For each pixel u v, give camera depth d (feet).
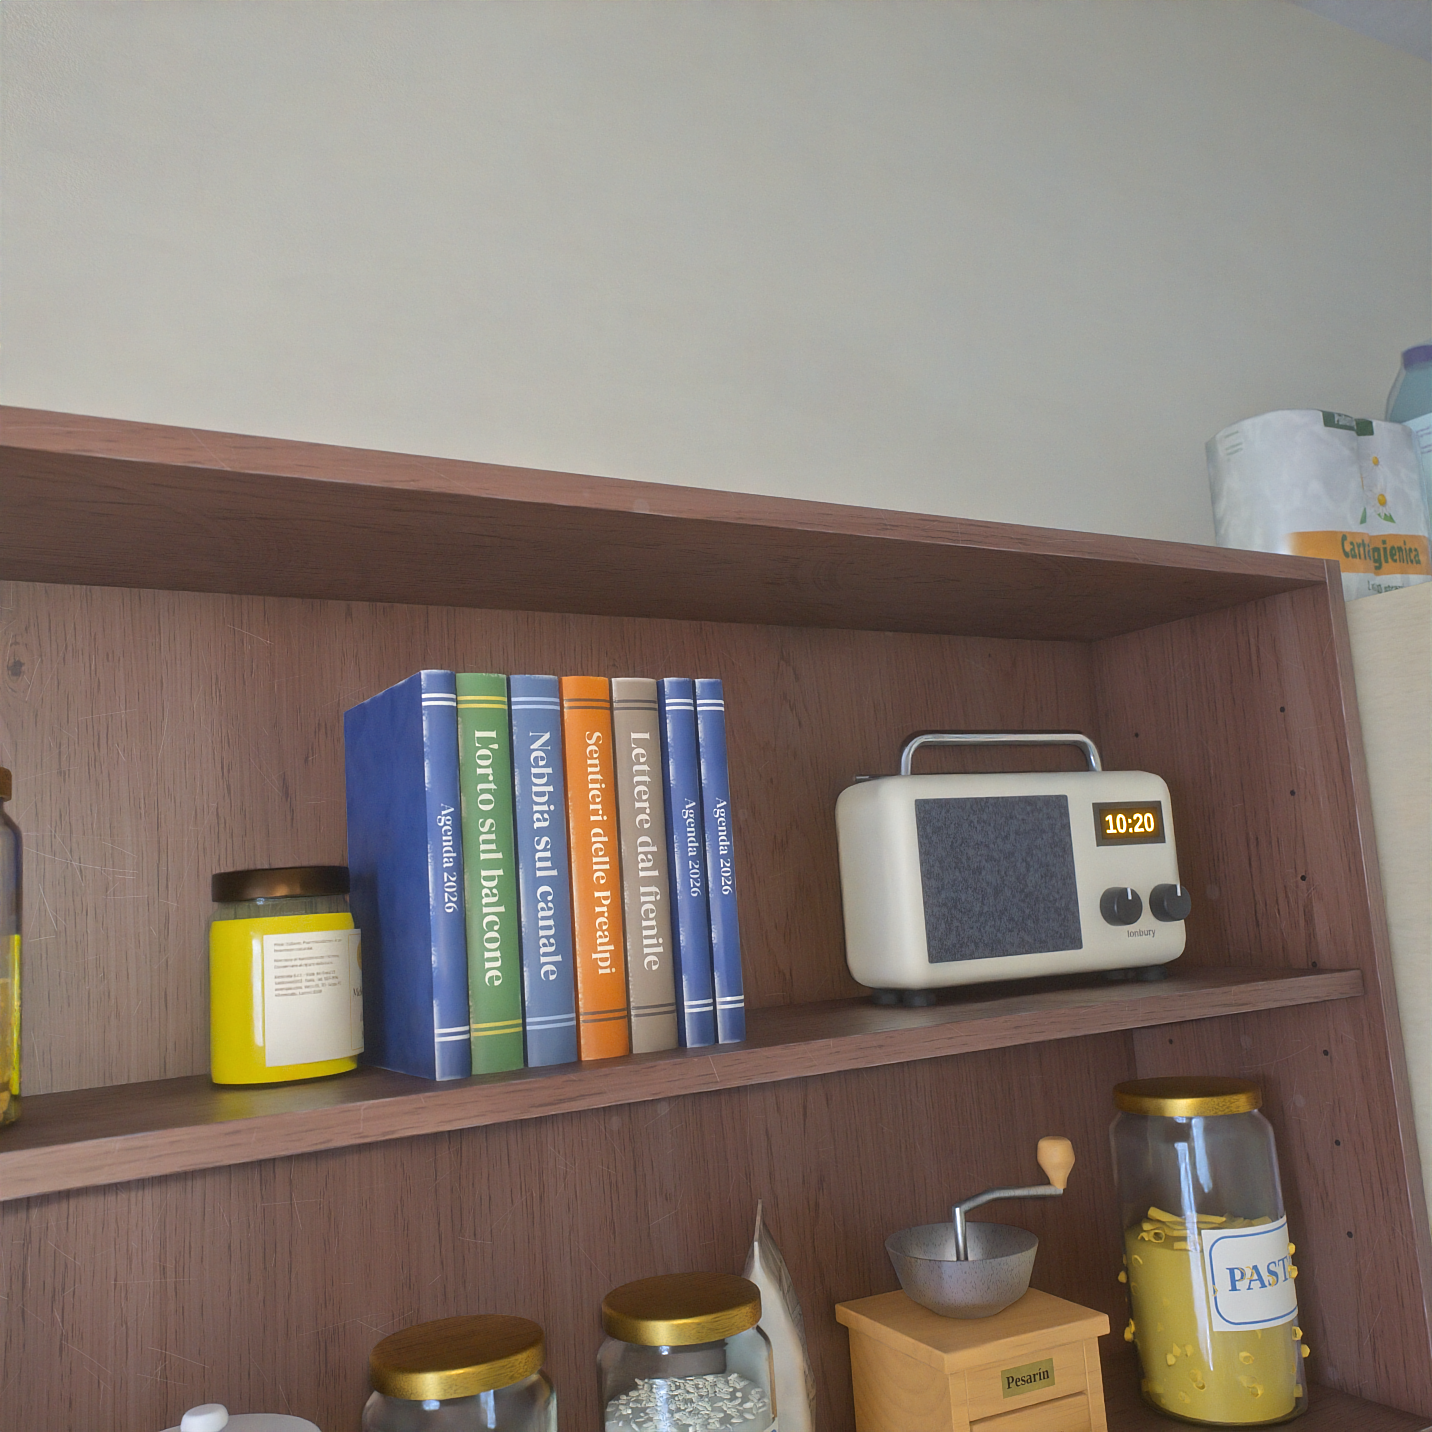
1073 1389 2.798
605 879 2.407
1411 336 5.252
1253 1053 3.479
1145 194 4.558
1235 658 3.535
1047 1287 3.525
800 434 3.663
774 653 3.378
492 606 2.979
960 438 3.964
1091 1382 2.819
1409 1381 3.128
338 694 2.801
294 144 3.047
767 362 3.641
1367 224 5.207
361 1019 2.384
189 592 2.680
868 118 3.960
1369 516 3.922
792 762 3.357
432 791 2.254
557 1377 2.829
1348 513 3.837
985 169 4.181
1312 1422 3.097
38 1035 2.437
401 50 3.218
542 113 3.392
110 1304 2.435
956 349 4.008
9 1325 2.354
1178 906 3.207
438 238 3.195
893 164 3.985
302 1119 1.952
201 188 2.925
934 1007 2.913
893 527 2.632
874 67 4.001
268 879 2.297
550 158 3.385
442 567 2.620
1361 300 5.115
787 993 3.252
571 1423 2.831
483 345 3.214
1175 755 3.696
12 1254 2.371
